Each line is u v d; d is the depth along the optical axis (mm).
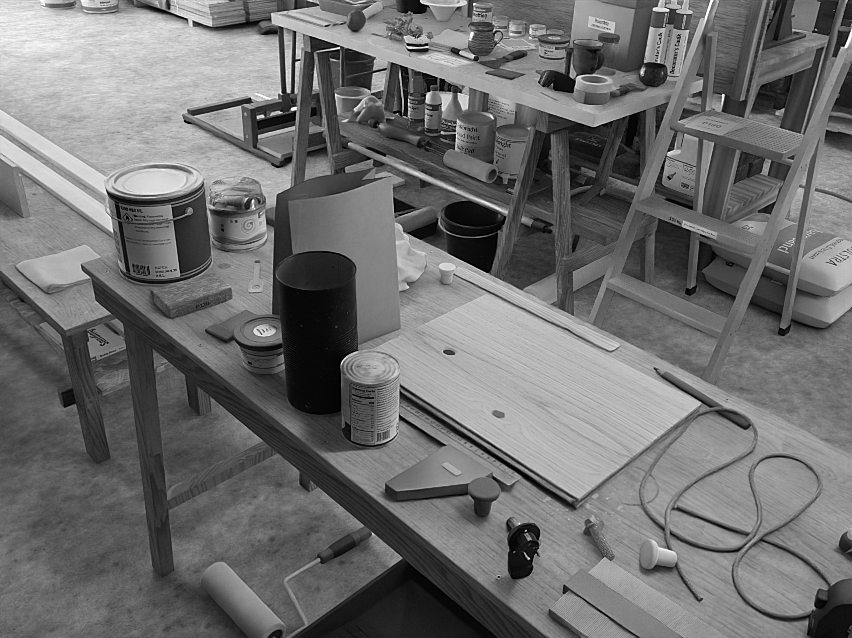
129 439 2318
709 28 2499
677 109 2560
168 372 2589
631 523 997
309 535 2042
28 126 2879
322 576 1937
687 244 3470
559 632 863
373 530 1067
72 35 5983
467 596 959
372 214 1232
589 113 2449
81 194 2399
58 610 1833
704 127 2476
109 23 6320
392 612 1855
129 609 1841
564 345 1290
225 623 1819
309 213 1161
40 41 5816
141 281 1427
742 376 2677
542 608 887
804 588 923
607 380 1216
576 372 1230
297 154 3661
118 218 1382
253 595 1809
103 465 2227
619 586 902
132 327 1438
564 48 2872
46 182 2438
